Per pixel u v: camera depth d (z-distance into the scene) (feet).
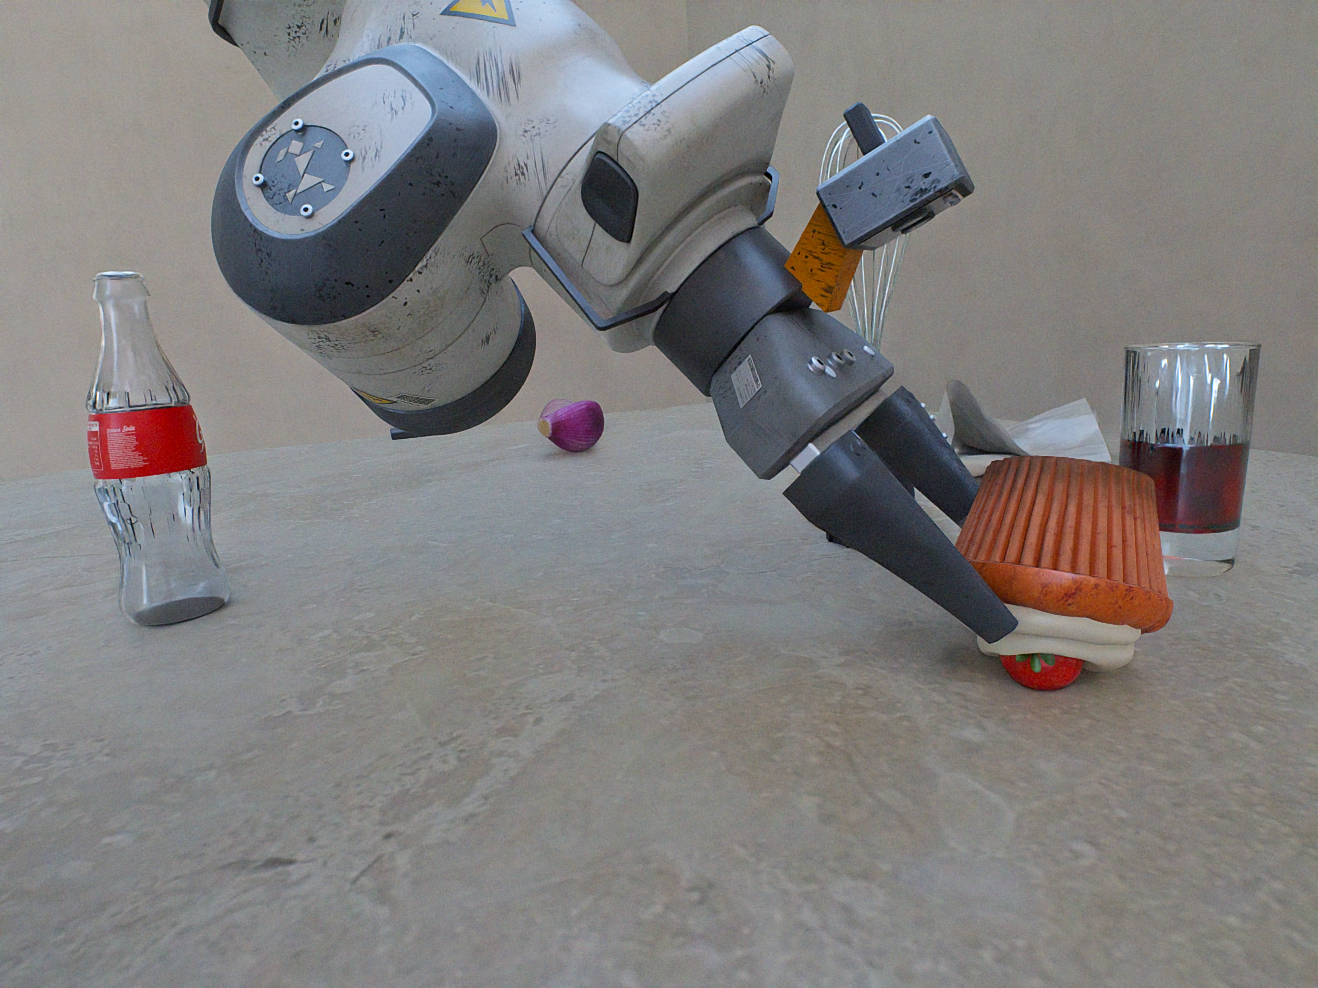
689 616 1.099
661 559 1.385
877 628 1.012
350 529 1.766
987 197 3.380
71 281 4.649
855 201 0.764
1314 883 0.502
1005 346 3.411
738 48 0.683
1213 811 0.591
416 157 0.776
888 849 0.583
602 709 0.839
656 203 0.717
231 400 5.140
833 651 0.950
